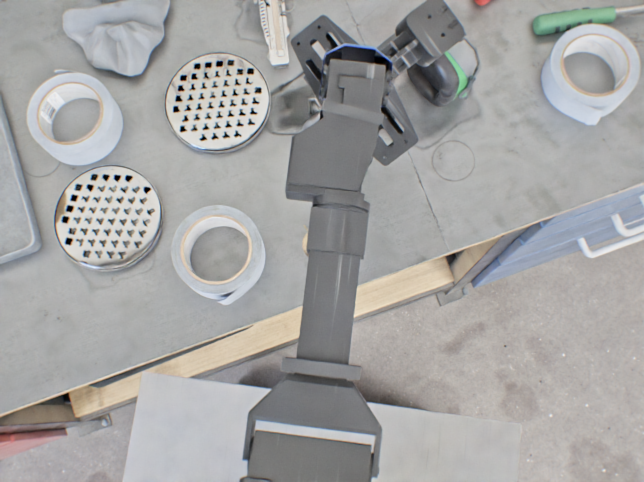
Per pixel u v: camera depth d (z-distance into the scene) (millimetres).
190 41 1011
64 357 927
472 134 967
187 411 941
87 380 920
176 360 1639
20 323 938
